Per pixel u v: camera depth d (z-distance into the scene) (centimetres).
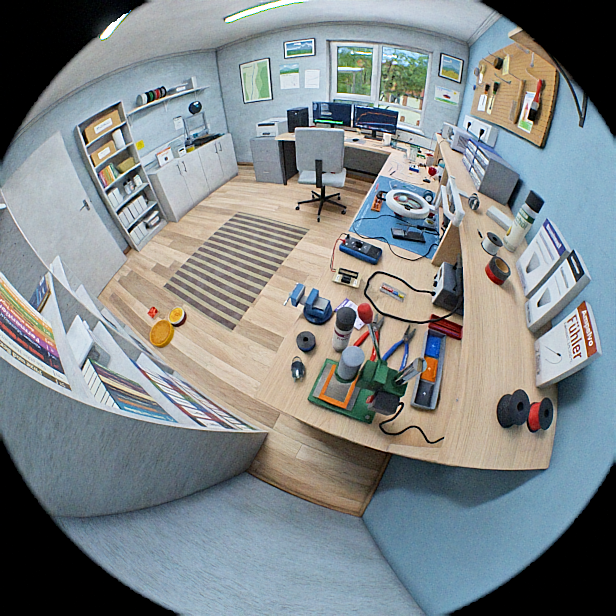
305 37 121.2
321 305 70.8
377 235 98.7
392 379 37.6
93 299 108.3
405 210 62.1
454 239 73.4
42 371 11.2
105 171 124.4
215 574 12.6
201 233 224.6
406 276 84.8
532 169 38.8
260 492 75.1
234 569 16.9
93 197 136.5
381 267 87.5
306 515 65.9
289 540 39.7
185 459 39.1
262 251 201.5
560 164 22.1
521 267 36.9
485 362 27.1
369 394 57.8
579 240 20.3
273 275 184.9
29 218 53.3
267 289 176.8
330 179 192.8
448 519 28.6
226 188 287.0
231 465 72.6
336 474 100.5
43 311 24.6
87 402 14.7
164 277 188.7
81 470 10.0
